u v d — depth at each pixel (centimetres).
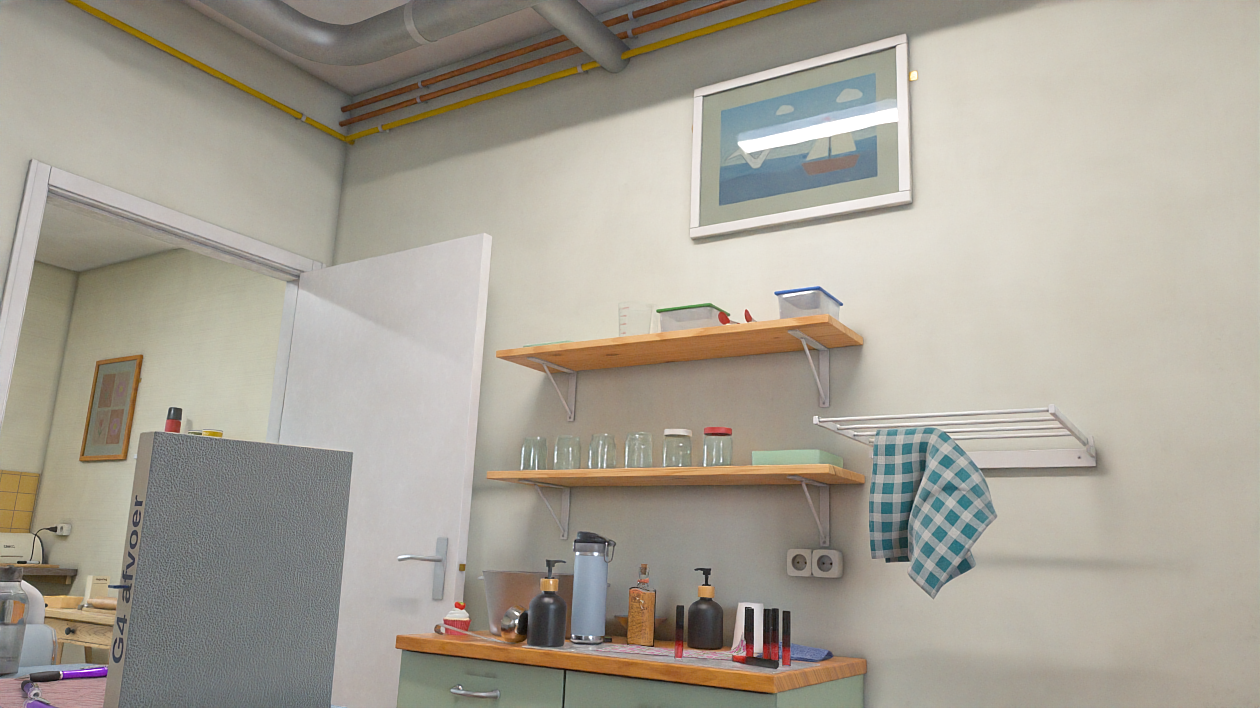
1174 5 207.8
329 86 354.4
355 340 308.0
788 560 224.7
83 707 106.5
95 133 277.3
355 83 352.8
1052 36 221.0
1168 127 203.2
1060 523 198.1
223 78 311.0
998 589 201.9
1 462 568.5
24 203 257.4
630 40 292.2
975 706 199.4
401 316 297.5
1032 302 210.7
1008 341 211.7
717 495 242.7
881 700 210.0
